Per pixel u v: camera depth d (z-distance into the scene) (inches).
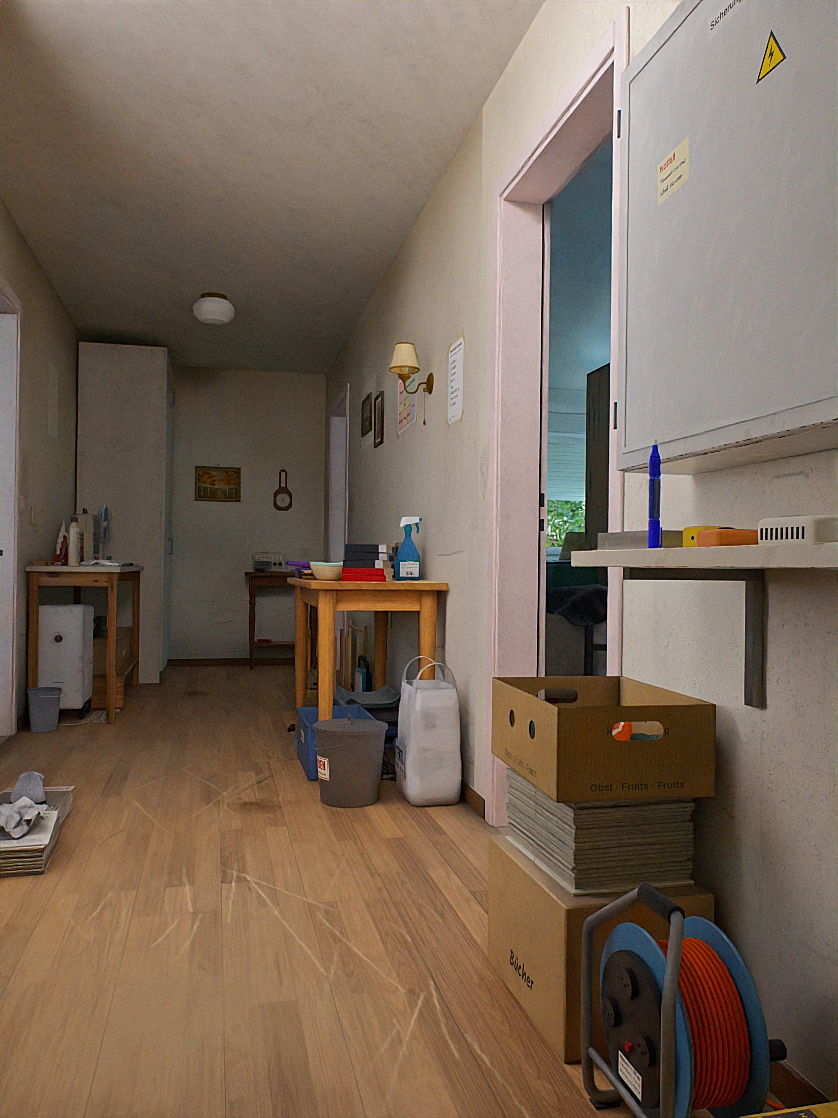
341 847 101.09
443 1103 53.14
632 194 62.06
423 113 120.94
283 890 87.52
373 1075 55.96
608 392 178.95
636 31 75.22
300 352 257.99
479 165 120.26
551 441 305.85
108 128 126.25
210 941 75.50
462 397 126.91
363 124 124.16
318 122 123.76
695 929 51.70
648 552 47.23
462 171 128.66
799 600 53.26
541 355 111.24
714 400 51.48
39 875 90.83
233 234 166.25
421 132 126.24
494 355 111.07
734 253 49.68
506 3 97.12
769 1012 55.58
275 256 177.83
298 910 82.51
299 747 144.55
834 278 41.59
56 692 167.75
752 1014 46.17
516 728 66.36
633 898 51.42
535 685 73.73
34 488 181.78
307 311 216.15
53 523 203.63
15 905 82.84
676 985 44.62
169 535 264.05
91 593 233.55
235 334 238.69
